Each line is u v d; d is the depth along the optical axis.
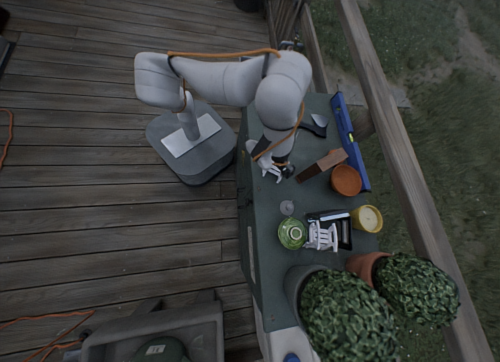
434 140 2.618
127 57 1.462
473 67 3.758
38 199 1.038
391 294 0.368
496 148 2.837
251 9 1.929
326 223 0.578
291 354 0.649
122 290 0.989
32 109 1.182
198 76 0.289
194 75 0.293
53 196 1.058
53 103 1.223
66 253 0.988
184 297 1.038
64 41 1.383
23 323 0.871
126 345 0.707
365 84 0.614
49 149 1.130
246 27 1.868
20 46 1.298
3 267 0.918
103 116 1.266
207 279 1.090
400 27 3.464
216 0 1.902
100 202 1.099
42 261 0.957
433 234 0.460
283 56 0.236
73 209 1.058
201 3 1.839
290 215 0.561
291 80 0.222
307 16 1.053
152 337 0.731
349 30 0.681
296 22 1.194
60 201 1.057
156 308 0.923
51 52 1.334
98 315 0.936
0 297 0.882
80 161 1.146
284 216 0.556
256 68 0.264
